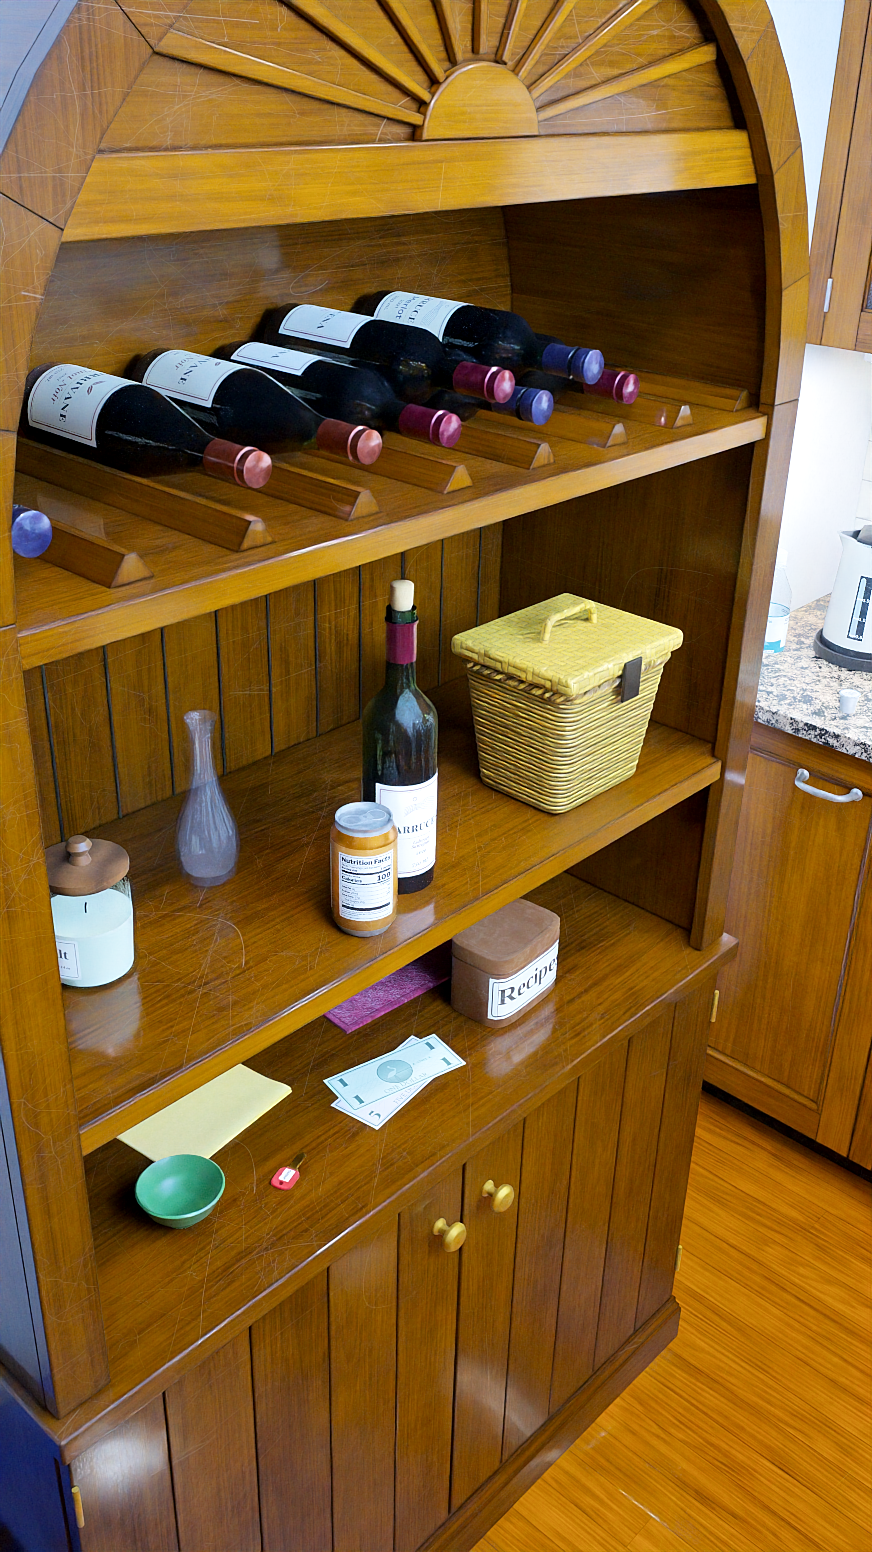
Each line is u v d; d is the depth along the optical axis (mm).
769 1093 2566
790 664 2414
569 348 1405
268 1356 1410
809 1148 2653
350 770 1681
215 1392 1362
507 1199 1611
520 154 1132
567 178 1184
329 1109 1569
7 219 809
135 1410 1247
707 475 1650
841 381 2493
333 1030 1695
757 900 2447
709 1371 2201
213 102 925
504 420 1464
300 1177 1474
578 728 1530
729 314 1554
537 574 1883
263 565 1056
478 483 1263
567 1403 2038
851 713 2240
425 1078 1619
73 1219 1133
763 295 1513
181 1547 1410
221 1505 1438
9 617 900
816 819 2307
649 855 1911
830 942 2369
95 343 1341
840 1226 2481
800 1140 2662
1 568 883
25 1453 1301
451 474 1231
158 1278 1349
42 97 800
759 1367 2210
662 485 1698
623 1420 2118
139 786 1571
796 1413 2137
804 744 2266
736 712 1703
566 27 1145
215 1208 1432
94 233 876
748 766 2366
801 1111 2528
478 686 1582
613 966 1828
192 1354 1282
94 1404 1223
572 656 1525
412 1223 1534
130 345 1370
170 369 1324
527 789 1599
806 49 2070
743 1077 2598
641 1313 2137
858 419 2591
